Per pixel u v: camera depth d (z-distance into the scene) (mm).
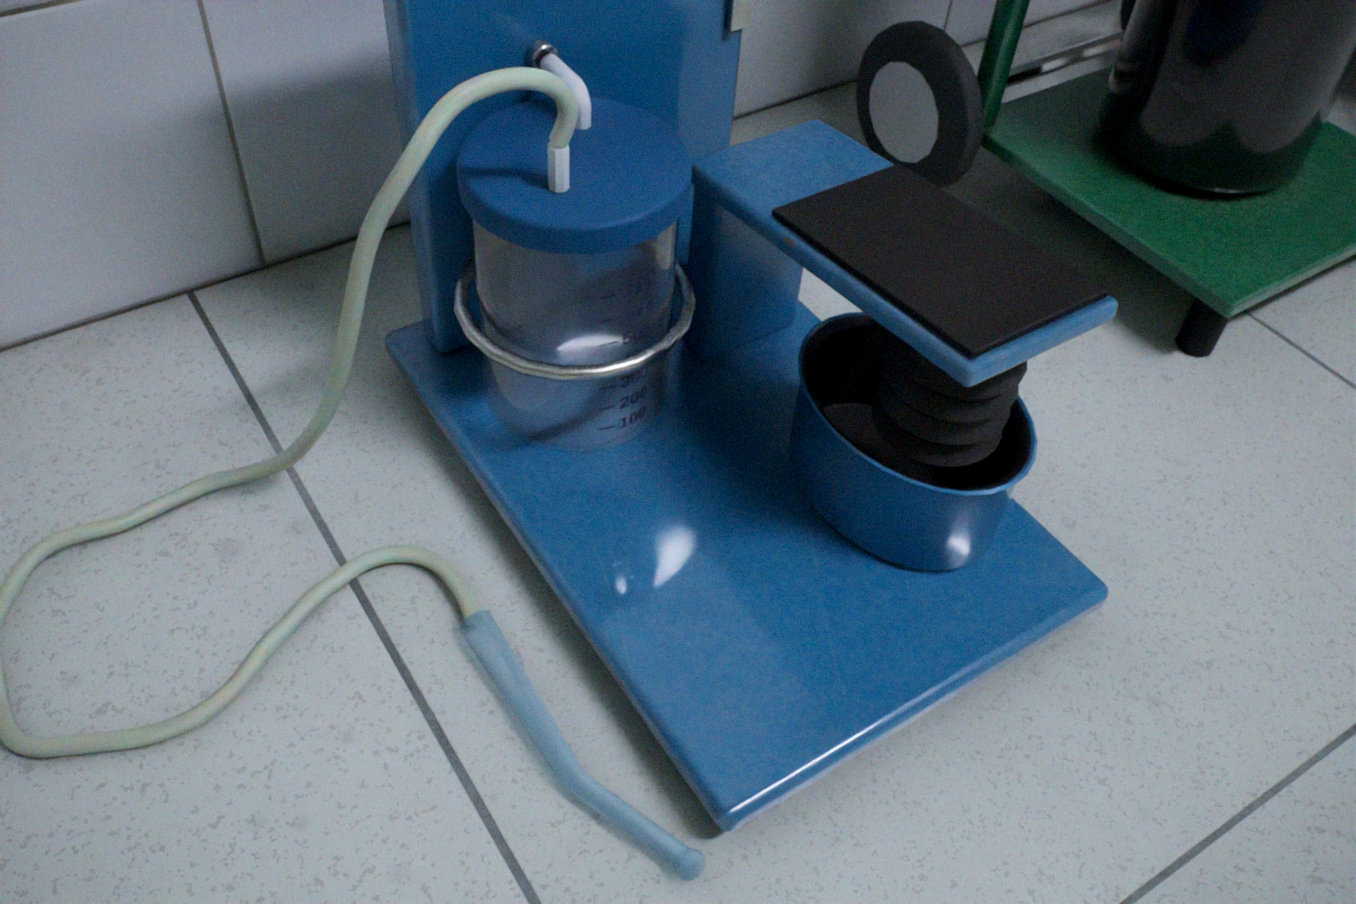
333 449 677
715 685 545
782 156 610
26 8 608
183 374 714
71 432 677
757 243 652
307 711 561
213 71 683
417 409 702
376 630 595
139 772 536
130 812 523
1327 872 527
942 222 552
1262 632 616
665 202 542
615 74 626
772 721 534
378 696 568
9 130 642
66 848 510
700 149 696
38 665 572
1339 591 637
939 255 531
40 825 517
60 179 674
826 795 543
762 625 570
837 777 549
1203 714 580
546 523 607
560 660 586
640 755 553
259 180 744
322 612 600
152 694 564
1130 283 815
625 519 612
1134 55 773
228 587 608
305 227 784
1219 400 737
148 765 538
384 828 523
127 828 518
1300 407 736
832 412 667
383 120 765
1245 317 794
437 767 544
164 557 619
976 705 579
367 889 504
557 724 562
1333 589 638
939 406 536
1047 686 588
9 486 648
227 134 712
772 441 655
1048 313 497
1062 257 832
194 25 660
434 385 674
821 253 541
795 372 694
